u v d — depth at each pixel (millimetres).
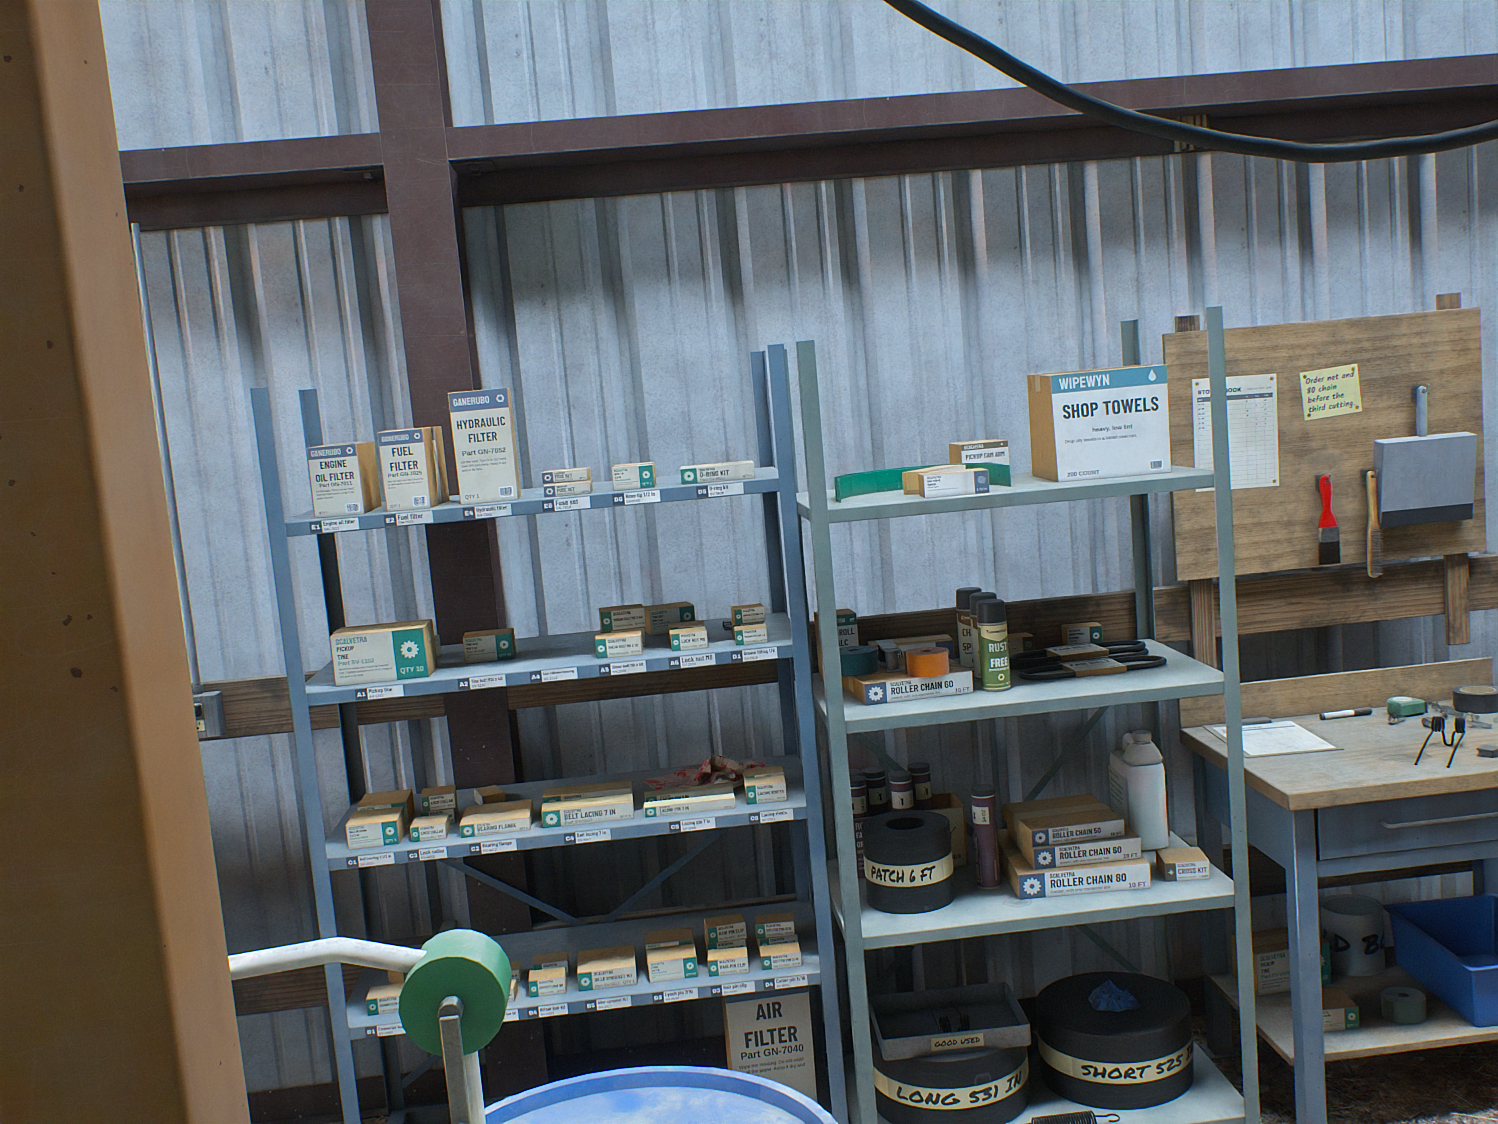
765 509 3518
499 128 3383
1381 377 3607
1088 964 3963
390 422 3664
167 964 679
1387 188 3793
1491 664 3722
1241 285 3788
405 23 3338
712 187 3617
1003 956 3939
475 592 3500
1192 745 3594
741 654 3091
